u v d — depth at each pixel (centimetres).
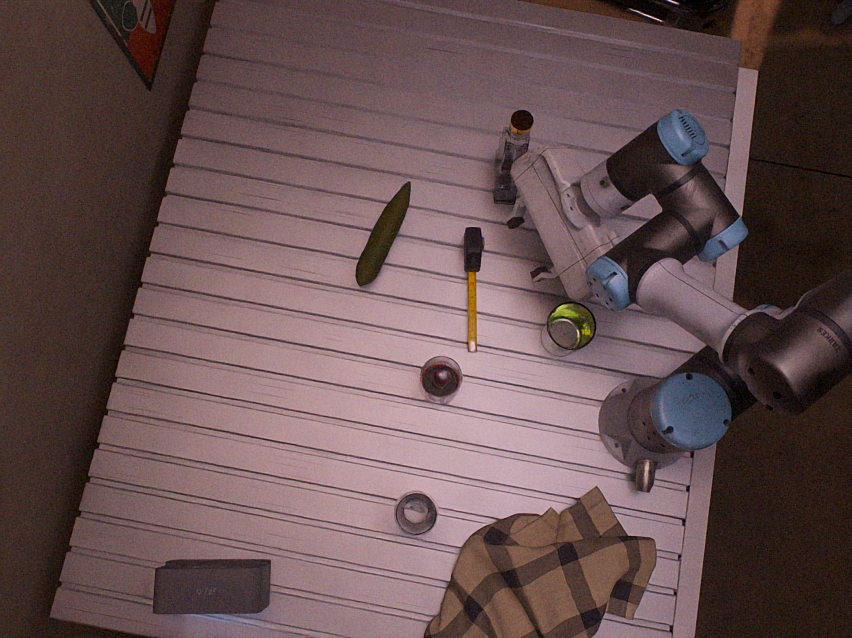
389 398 110.5
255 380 109.6
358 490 106.8
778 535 185.1
